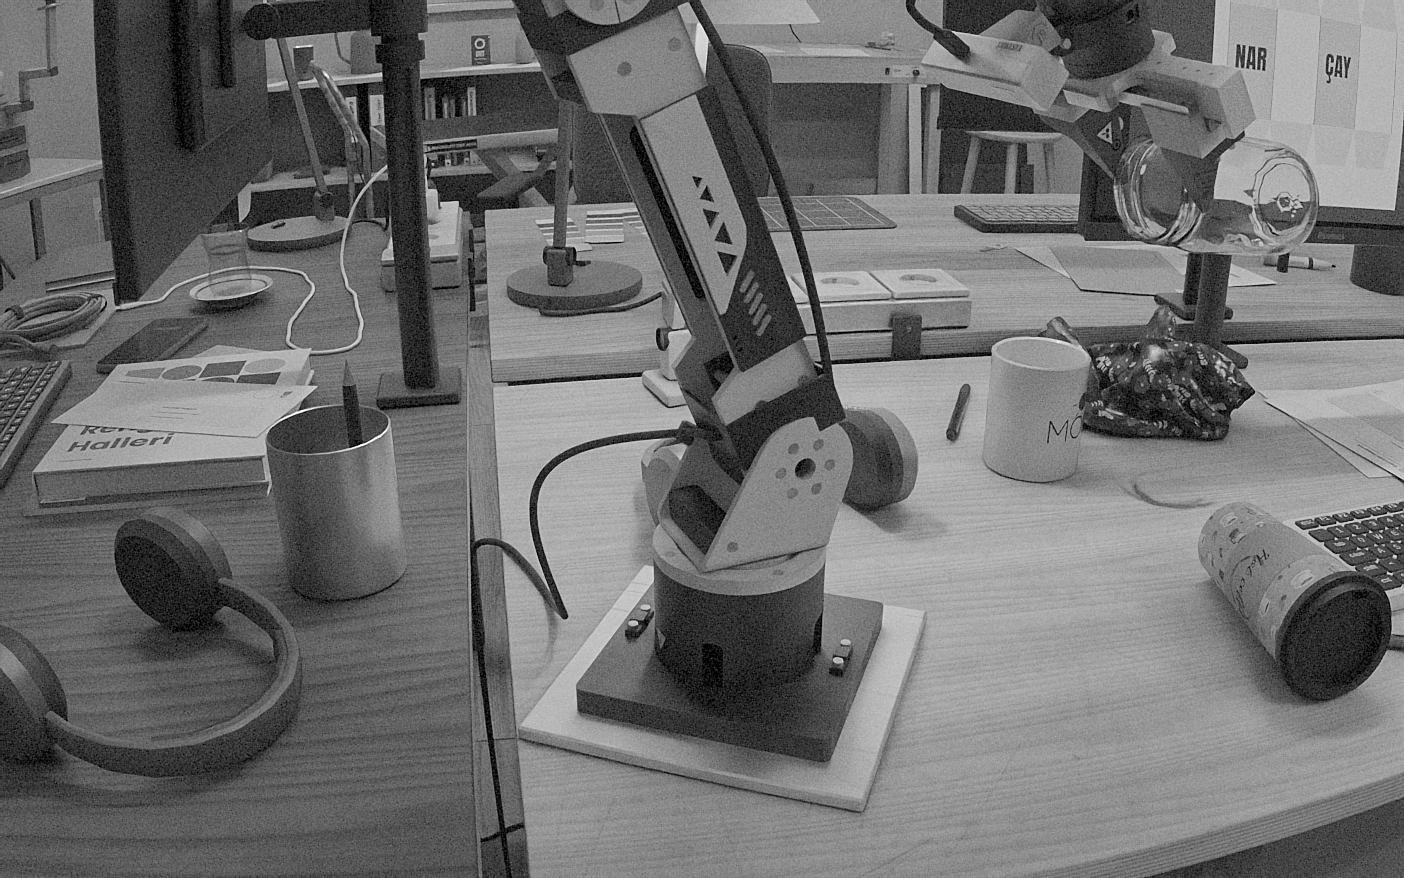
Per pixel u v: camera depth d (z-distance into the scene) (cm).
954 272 142.3
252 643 66.0
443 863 50.1
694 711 60.5
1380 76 91.4
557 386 110.8
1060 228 163.8
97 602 69.3
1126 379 102.1
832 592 76.4
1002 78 56.2
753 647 61.1
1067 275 142.1
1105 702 64.7
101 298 127.7
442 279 134.0
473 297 141.9
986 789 58.1
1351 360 121.9
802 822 56.0
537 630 72.0
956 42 58.6
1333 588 60.9
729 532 59.0
